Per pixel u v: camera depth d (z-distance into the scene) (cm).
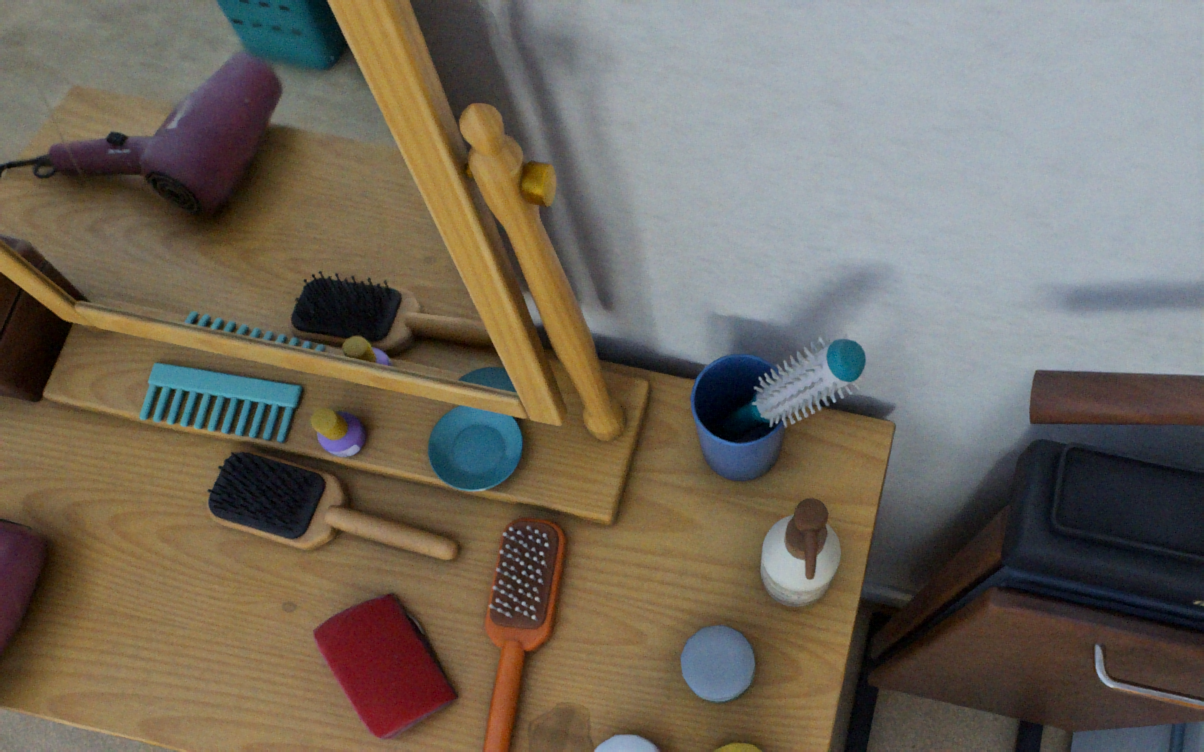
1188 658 71.2
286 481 77.6
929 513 111.2
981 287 60.9
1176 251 52.8
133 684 75.9
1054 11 39.1
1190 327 60.0
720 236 61.9
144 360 80.1
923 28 41.5
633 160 55.9
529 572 75.8
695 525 78.9
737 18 43.3
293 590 77.7
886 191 53.4
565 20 45.9
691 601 77.4
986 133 47.0
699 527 78.9
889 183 52.6
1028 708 124.3
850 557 78.3
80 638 76.8
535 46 48.2
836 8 41.5
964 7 39.9
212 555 78.4
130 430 81.0
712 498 79.5
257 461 78.0
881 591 155.9
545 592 75.4
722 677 70.6
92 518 79.1
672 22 44.4
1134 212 50.3
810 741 74.8
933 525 115.6
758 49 44.9
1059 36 40.3
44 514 79.2
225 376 79.0
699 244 63.5
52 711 75.4
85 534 78.8
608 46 47.0
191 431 79.4
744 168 54.2
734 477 78.4
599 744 74.7
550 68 49.5
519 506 79.3
